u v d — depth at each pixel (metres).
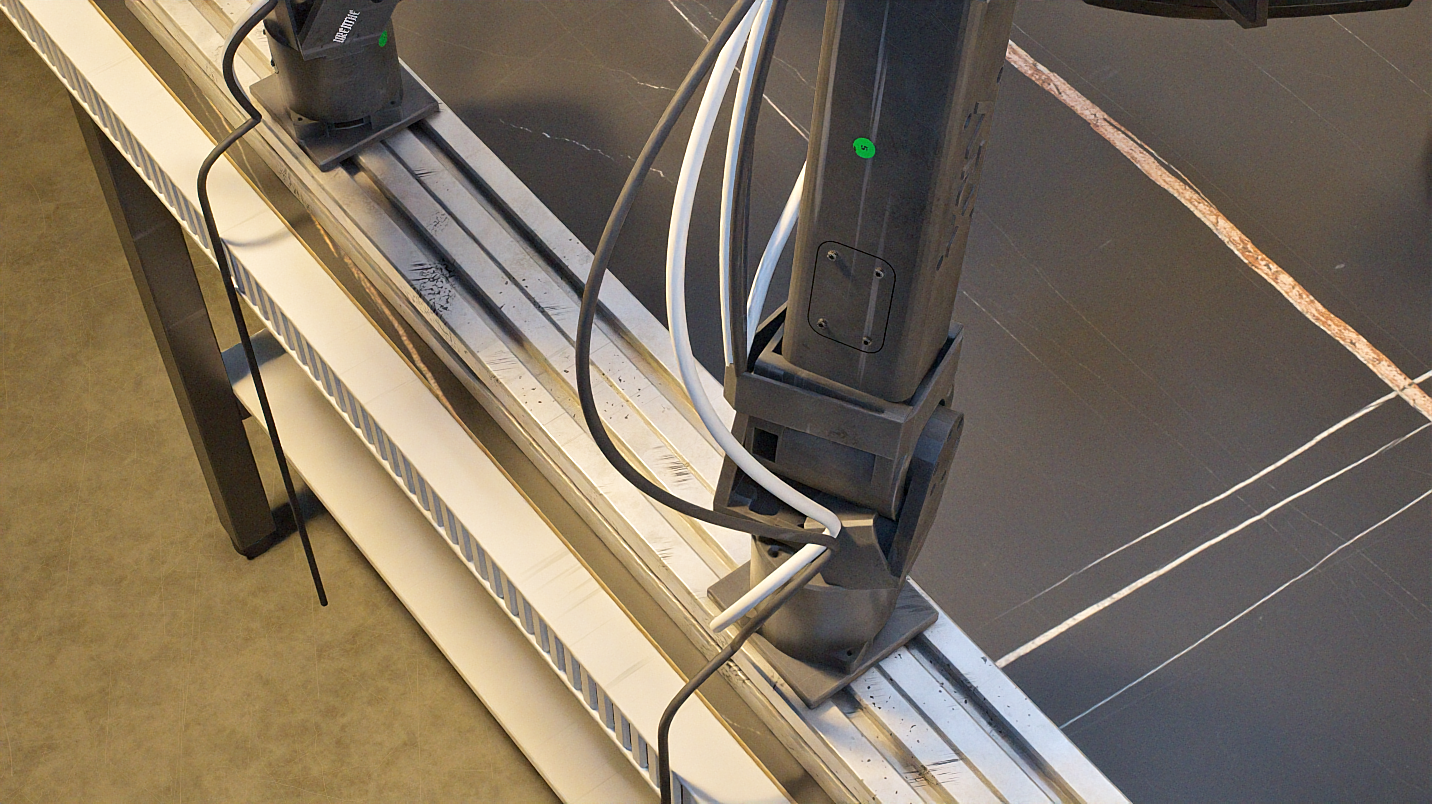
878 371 0.739
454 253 0.990
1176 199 1.065
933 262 0.702
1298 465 0.965
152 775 1.702
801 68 1.122
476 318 0.967
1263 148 1.086
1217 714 0.888
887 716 0.842
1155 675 0.899
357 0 0.954
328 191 1.015
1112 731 0.883
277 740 1.721
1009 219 1.057
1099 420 0.981
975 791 0.822
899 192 0.684
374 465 1.606
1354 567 0.932
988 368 1.000
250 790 1.694
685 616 0.899
